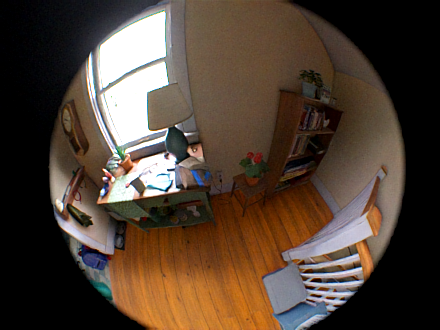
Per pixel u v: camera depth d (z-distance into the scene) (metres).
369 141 0.441
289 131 0.776
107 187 0.545
